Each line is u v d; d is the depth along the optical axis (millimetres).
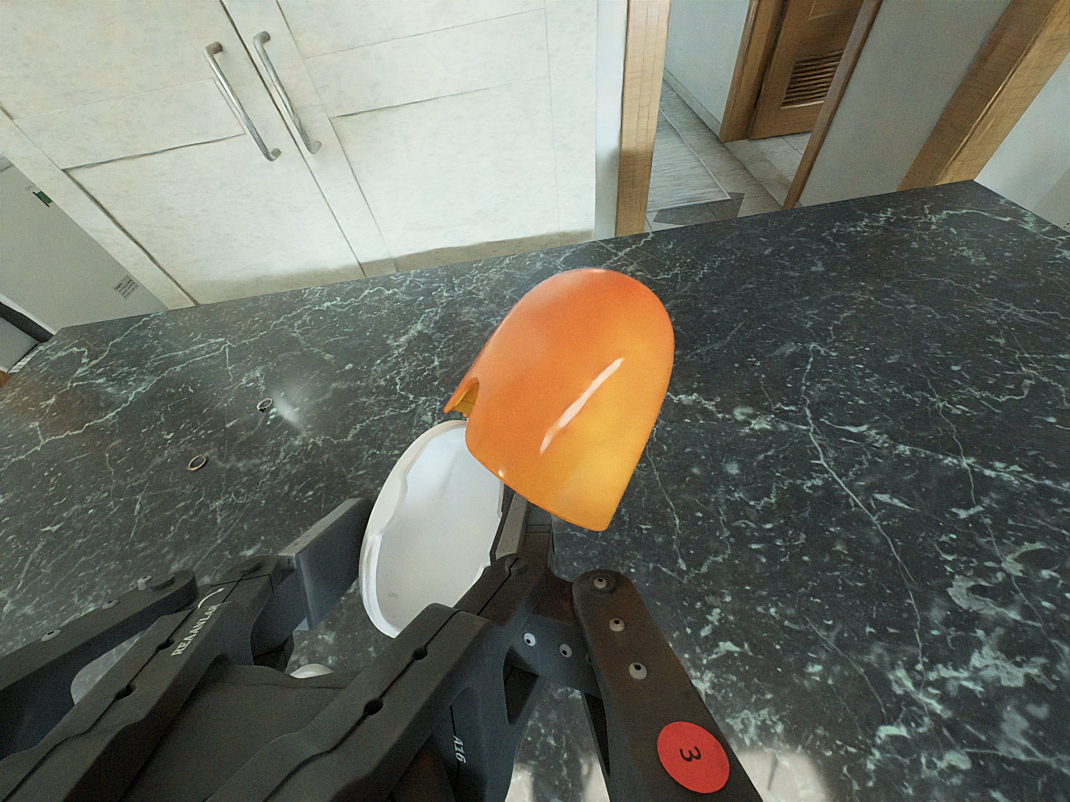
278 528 417
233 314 691
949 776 242
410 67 530
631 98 957
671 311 531
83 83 544
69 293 1052
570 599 81
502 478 76
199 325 685
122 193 661
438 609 68
